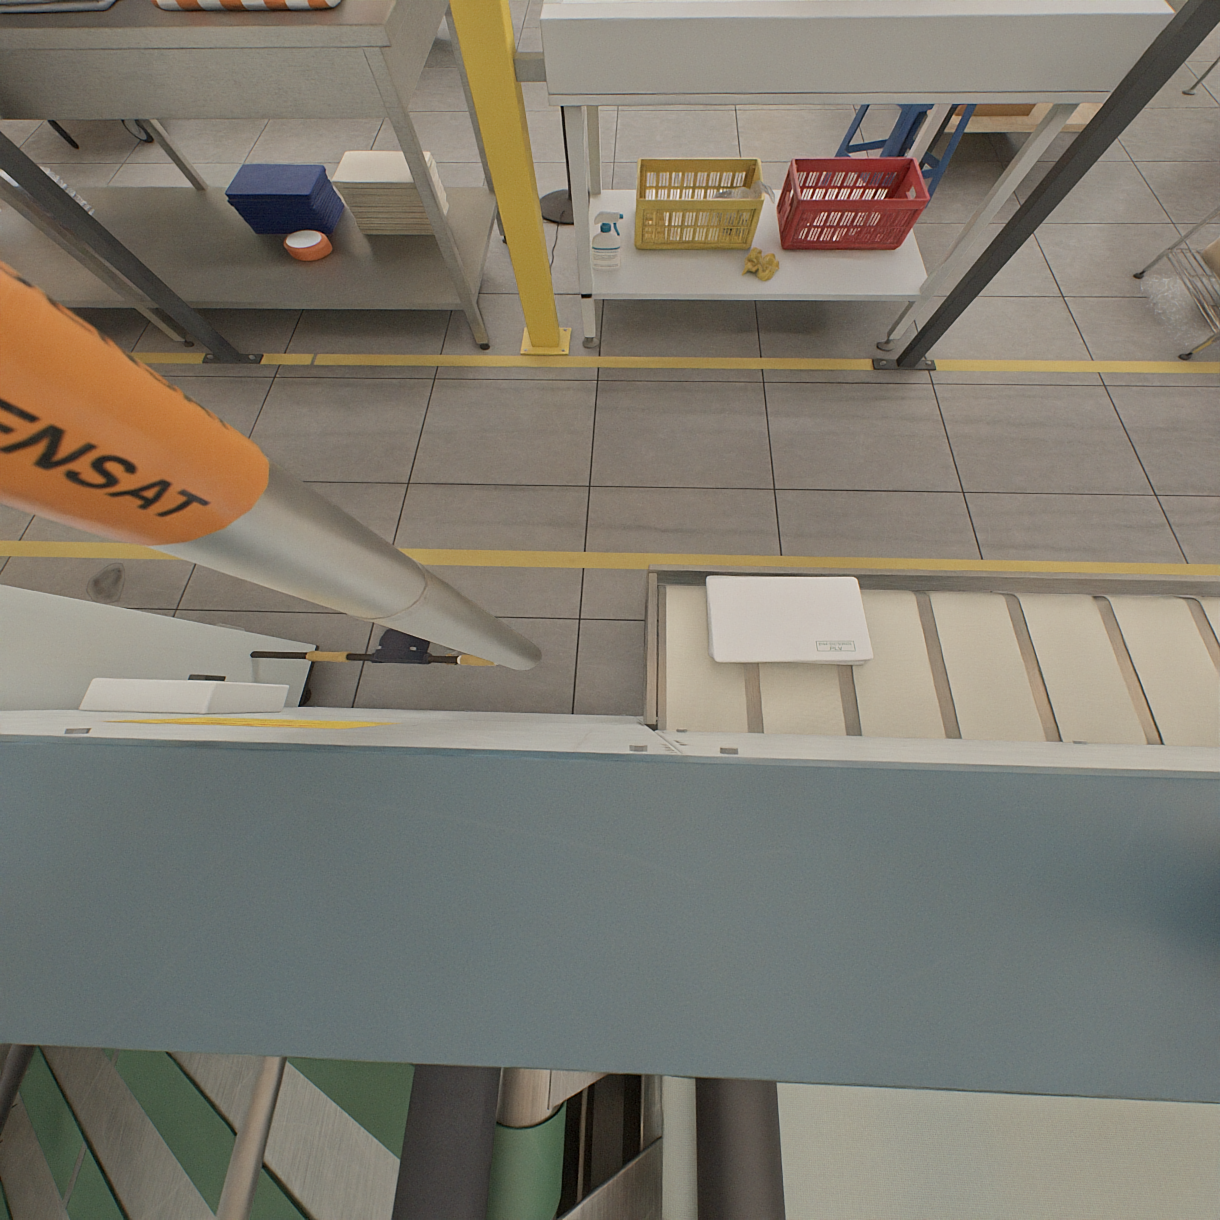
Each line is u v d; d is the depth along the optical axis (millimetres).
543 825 236
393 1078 363
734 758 270
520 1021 206
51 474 135
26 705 642
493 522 1493
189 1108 471
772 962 213
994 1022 204
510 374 1733
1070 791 238
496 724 601
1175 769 292
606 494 1527
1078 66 957
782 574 808
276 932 220
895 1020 204
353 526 264
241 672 1006
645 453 1587
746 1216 307
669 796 240
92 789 245
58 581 1438
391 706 1278
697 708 741
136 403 141
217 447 170
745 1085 332
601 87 1010
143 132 2312
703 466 1563
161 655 828
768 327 1804
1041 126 1086
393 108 1057
